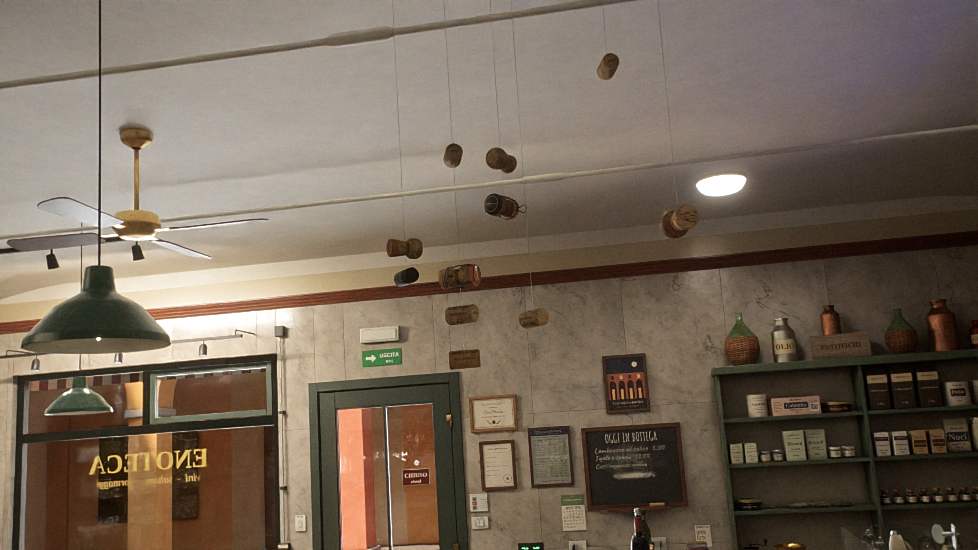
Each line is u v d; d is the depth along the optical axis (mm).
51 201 3522
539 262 6803
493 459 6630
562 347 6675
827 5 3323
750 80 3995
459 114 4175
